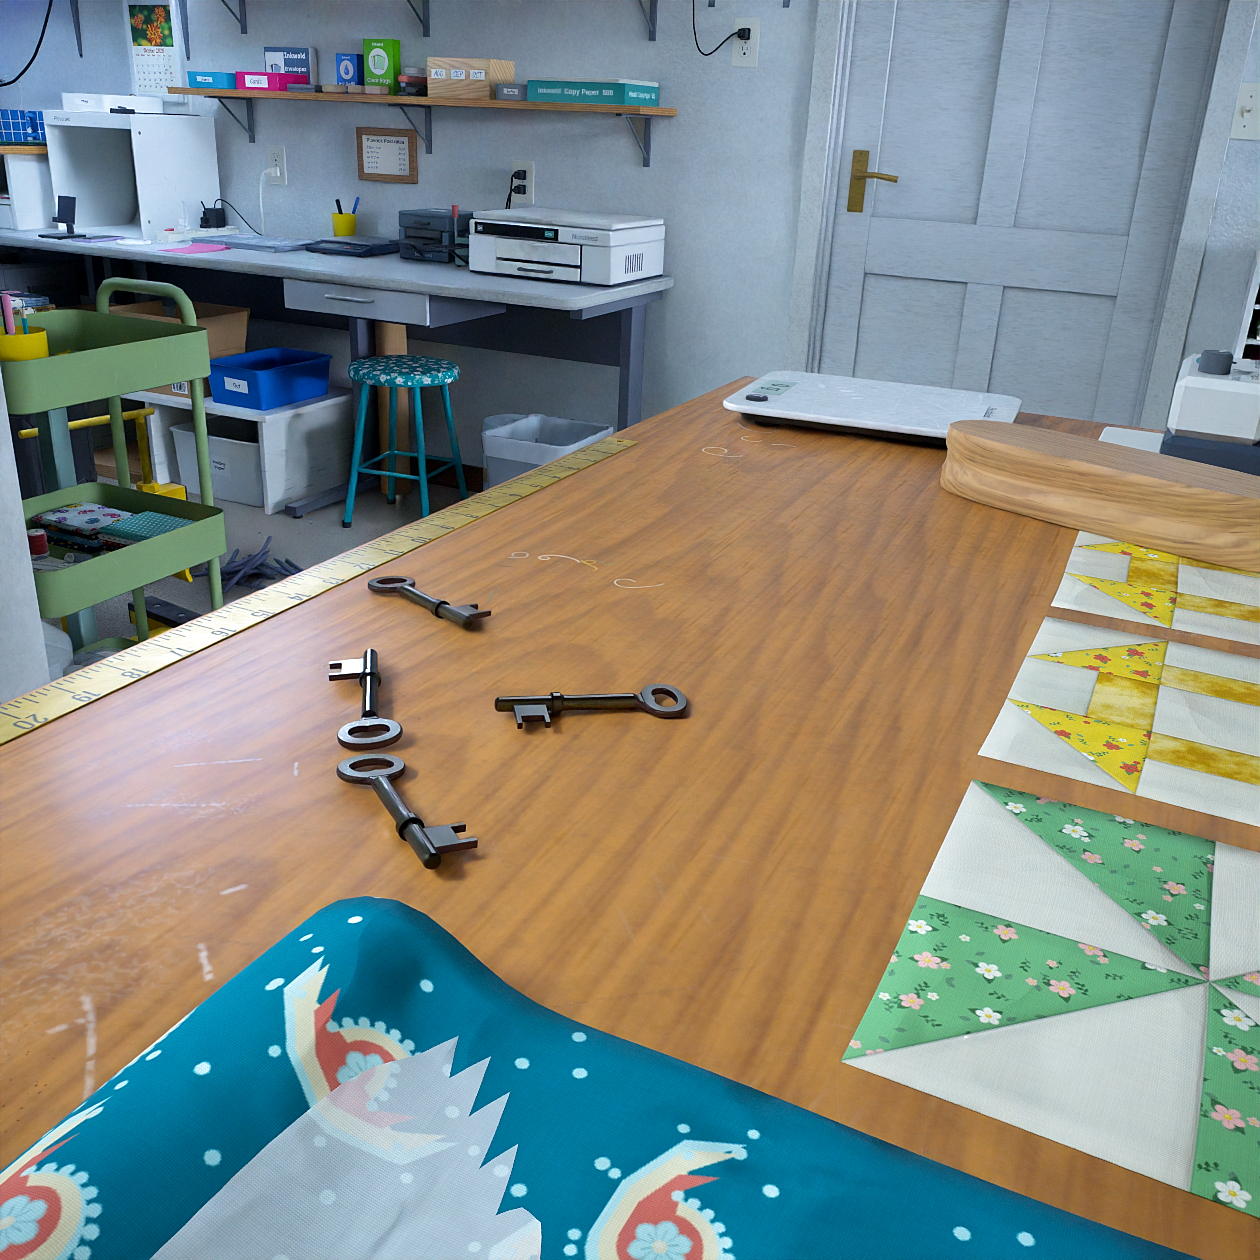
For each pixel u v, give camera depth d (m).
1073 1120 0.289
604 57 3.232
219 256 3.328
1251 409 0.820
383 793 0.403
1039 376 3.090
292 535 3.411
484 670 0.511
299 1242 0.238
